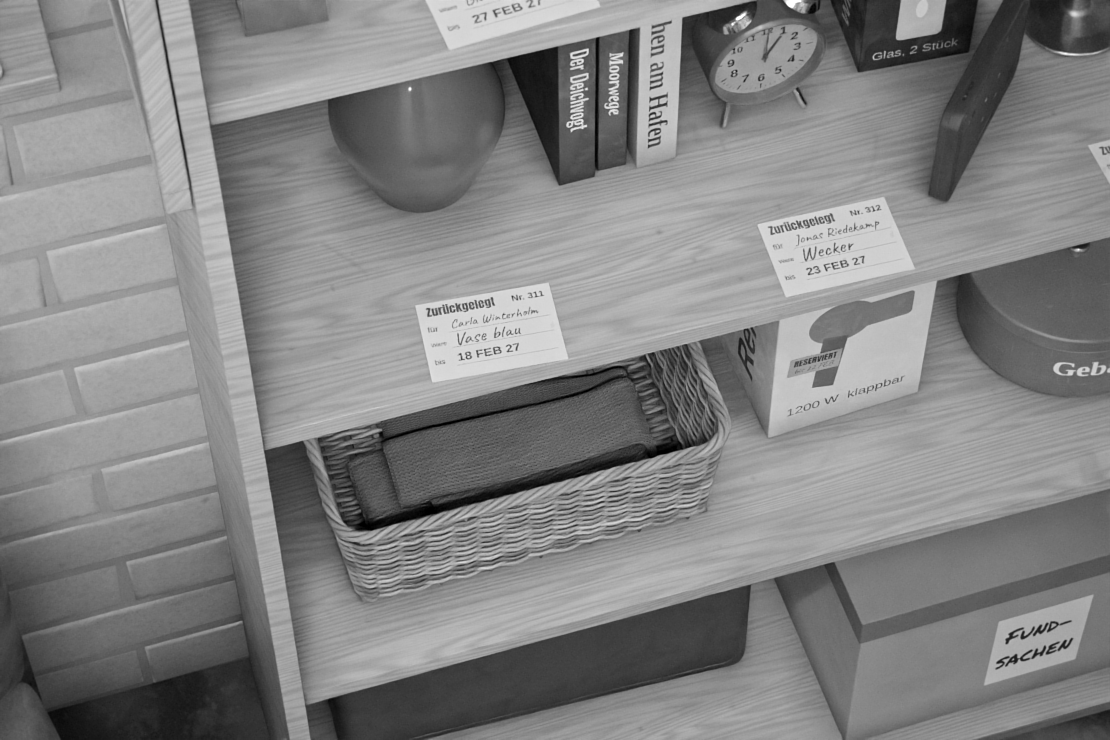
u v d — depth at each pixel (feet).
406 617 7.658
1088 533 8.492
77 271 7.587
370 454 7.893
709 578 7.734
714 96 7.157
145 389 8.092
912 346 7.911
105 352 7.918
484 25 5.693
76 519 8.521
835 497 7.898
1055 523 8.514
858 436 8.027
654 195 6.956
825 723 8.988
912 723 8.976
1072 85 7.177
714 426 7.643
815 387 7.896
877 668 8.585
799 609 9.074
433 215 6.917
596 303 6.749
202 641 9.280
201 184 5.679
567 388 8.054
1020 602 8.543
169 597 9.021
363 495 7.815
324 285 6.783
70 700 9.327
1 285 7.541
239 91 5.584
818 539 7.813
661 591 7.708
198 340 7.247
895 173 6.999
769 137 7.072
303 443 8.012
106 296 7.723
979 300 8.016
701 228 6.891
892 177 6.991
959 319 8.263
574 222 6.903
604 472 7.438
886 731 8.960
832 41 7.273
